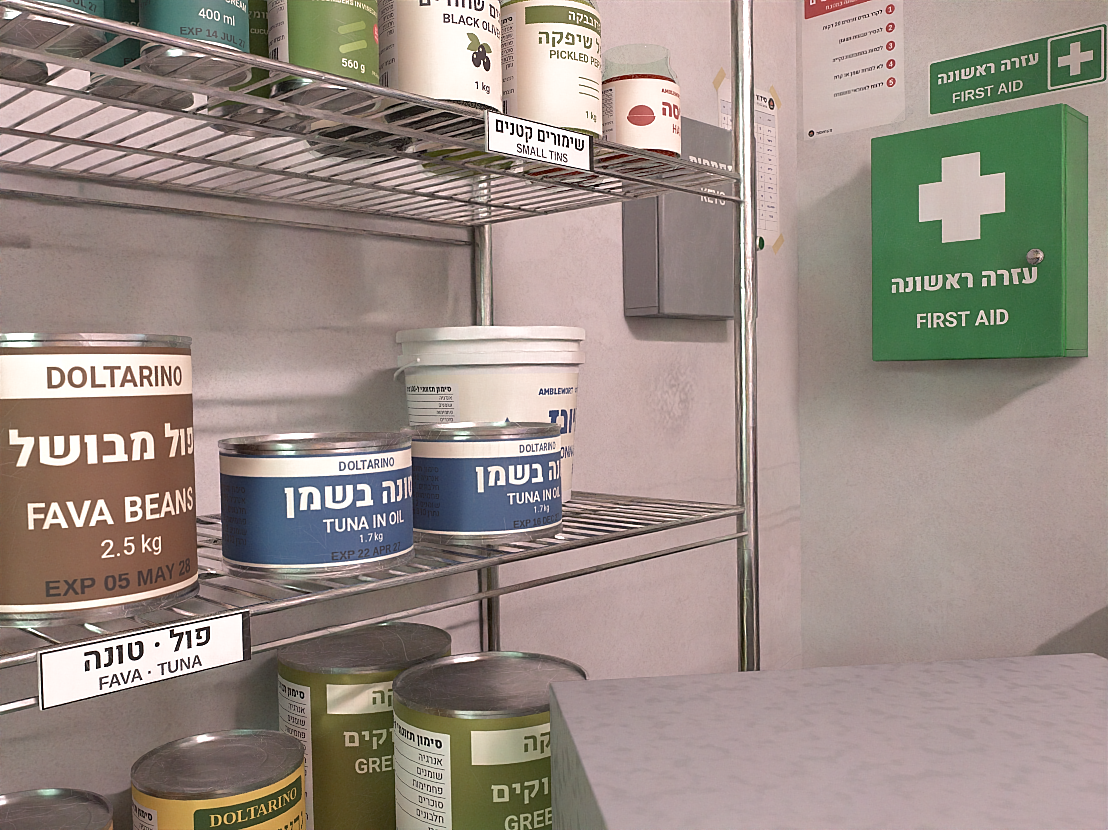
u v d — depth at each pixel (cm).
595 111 93.8
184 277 108.5
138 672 59.4
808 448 204.2
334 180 104.0
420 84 81.7
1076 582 170.4
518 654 105.4
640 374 166.9
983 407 179.9
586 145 88.1
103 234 102.2
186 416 67.7
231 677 113.2
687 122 161.4
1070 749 65.5
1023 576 176.3
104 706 102.8
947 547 185.4
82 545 61.2
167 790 85.4
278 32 73.7
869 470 195.3
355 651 108.4
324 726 101.7
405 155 92.5
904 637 191.8
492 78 84.2
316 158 95.6
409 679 98.0
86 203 100.1
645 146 101.0
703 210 165.0
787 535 202.4
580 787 65.3
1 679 95.6
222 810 85.5
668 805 58.2
